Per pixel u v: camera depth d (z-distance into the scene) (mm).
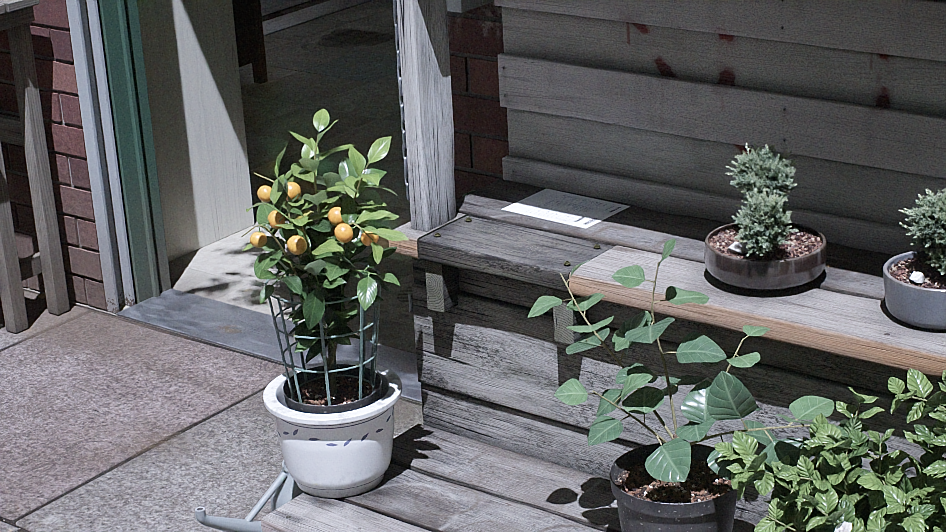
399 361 3963
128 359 4064
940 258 2546
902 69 2768
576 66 3113
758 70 2921
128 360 4059
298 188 2915
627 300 2791
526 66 3178
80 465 3592
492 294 3031
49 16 4112
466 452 3108
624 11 3015
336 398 2980
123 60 4182
